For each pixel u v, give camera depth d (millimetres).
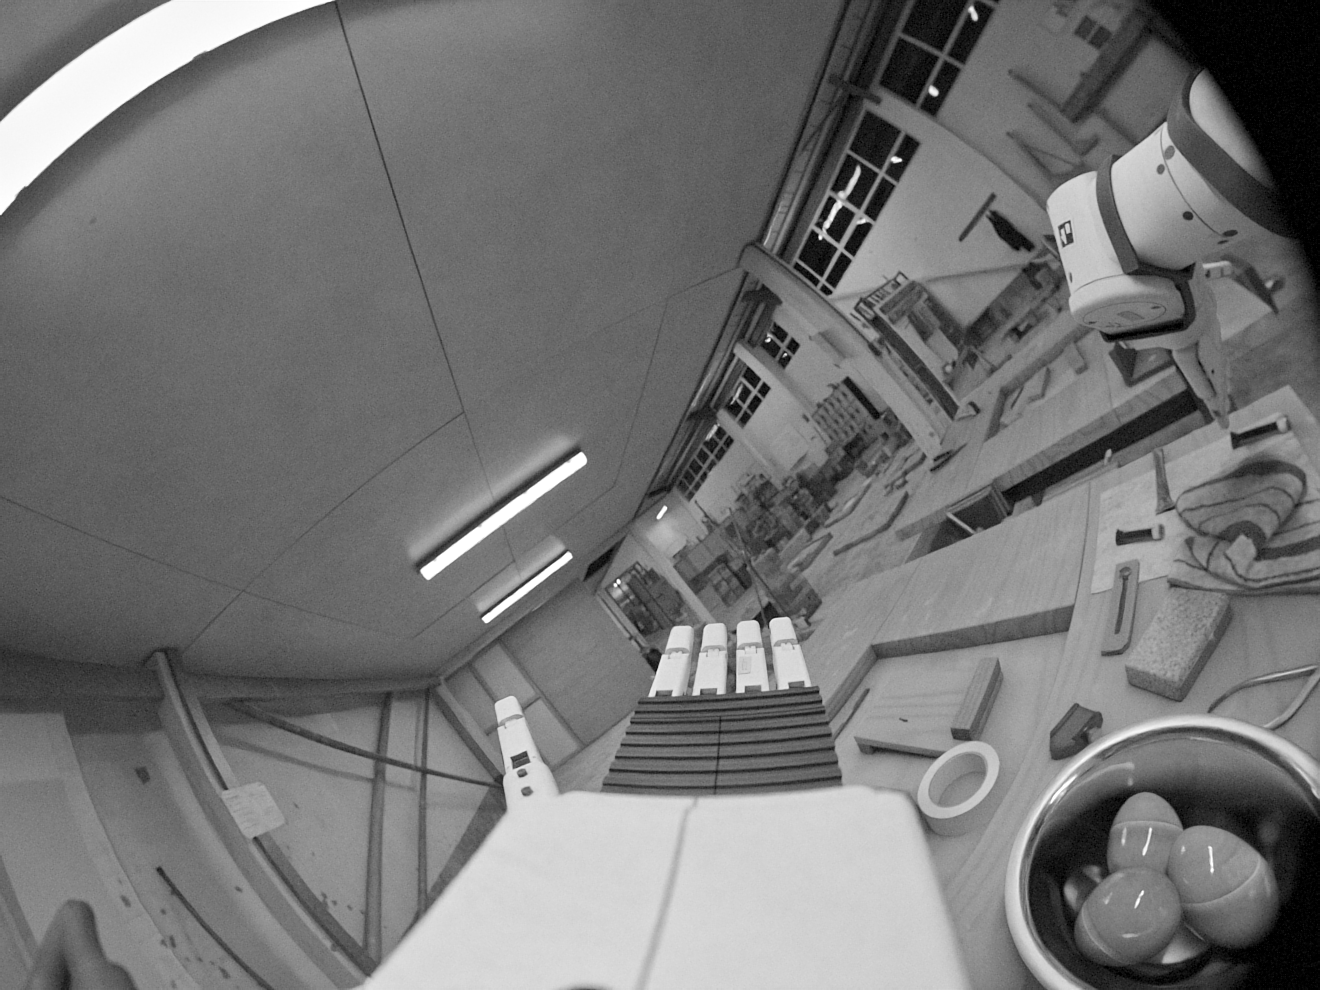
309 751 2469
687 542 20816
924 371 2121
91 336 425
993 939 86
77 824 553
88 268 325
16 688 525
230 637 1696
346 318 930
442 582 3196
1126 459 513
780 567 3605
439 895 2365
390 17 276
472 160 700
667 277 1640
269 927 1057
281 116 363
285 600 1841
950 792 270
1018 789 163
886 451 5419
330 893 1563
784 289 1707
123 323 470
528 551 4071
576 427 2486
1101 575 176
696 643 4568
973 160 1920
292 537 1528
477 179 763
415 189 702
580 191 957
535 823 55
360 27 272
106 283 378
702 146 931
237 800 1193
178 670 1346
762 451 13339
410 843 2669
